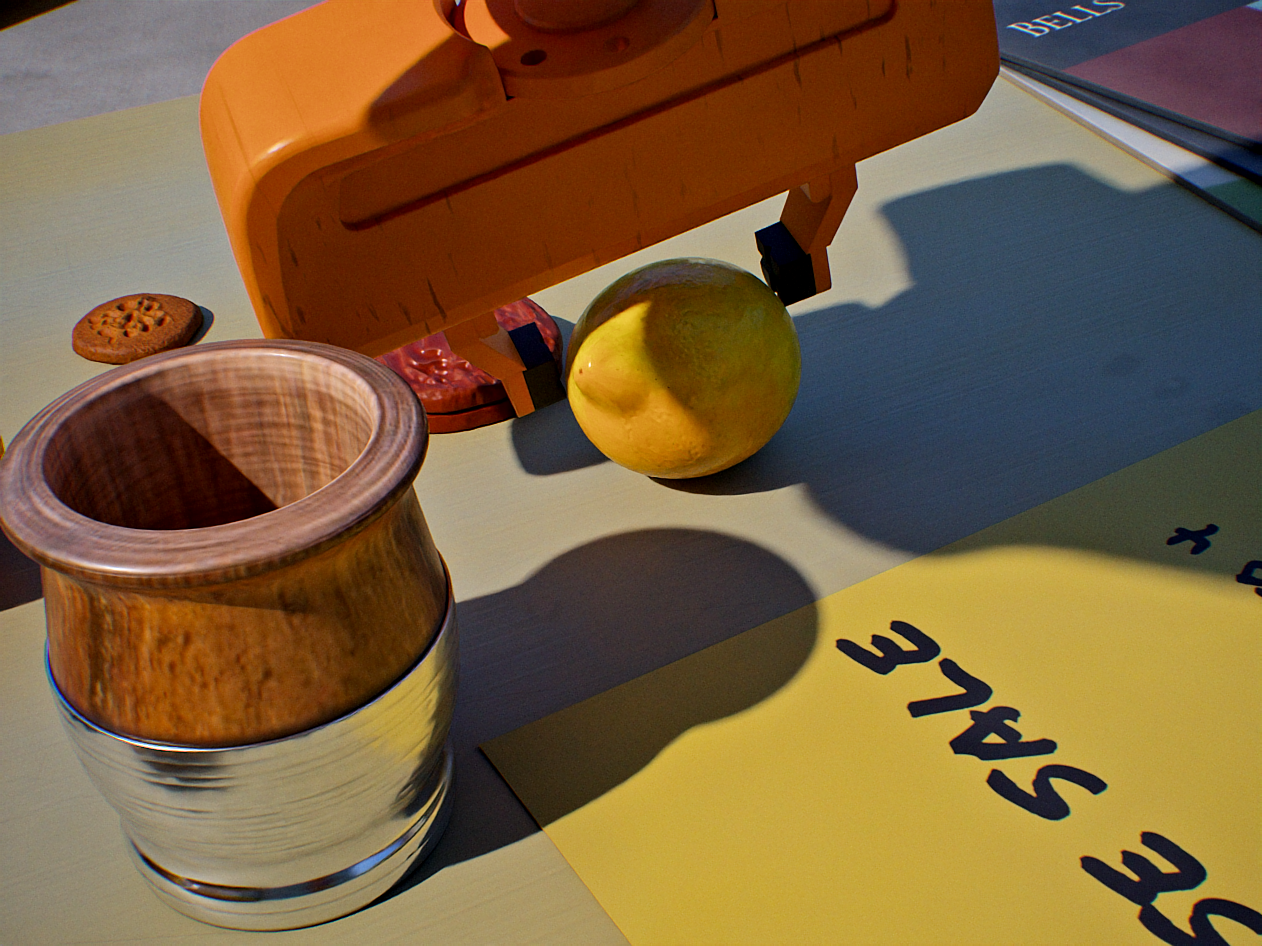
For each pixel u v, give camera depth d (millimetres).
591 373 428
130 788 320
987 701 394
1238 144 633
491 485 478
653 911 346
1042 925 339
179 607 296
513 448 493
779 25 401
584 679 407
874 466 478
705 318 436
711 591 434
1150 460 474
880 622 420
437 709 338
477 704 401
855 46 410
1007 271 572
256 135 369
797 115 417
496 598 435
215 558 287
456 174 395
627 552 449
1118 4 754
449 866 359
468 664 413
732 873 353
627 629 422
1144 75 683
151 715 308
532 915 347
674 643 417
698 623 423
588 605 431
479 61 373
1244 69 685
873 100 422
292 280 391
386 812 339
